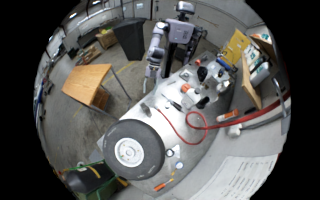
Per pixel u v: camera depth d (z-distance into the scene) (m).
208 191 0.169
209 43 3.273
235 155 0.240
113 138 0.395
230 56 1.337
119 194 0.600
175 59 2.233
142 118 0.597
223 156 0.321
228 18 1.380
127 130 0.423
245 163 0.138
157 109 0.612
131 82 1.794
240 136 0.304
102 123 1.366
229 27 1.797
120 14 2.913
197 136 0.570
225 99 0.731
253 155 0.126
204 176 0.301
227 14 1.203
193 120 0.619
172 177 0.429
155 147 0.404
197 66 0.880
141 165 0.357
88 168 0.318
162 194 0.349
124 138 0.411
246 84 0.258
